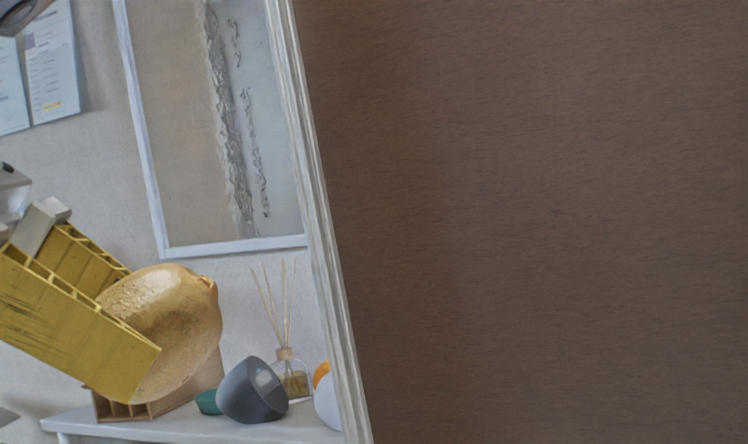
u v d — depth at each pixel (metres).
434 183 1.055
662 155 0.900
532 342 1.014
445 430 1.098
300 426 2.001
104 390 0.408
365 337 1.145
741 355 0.884
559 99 0.953
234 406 2.061
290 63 1.123
